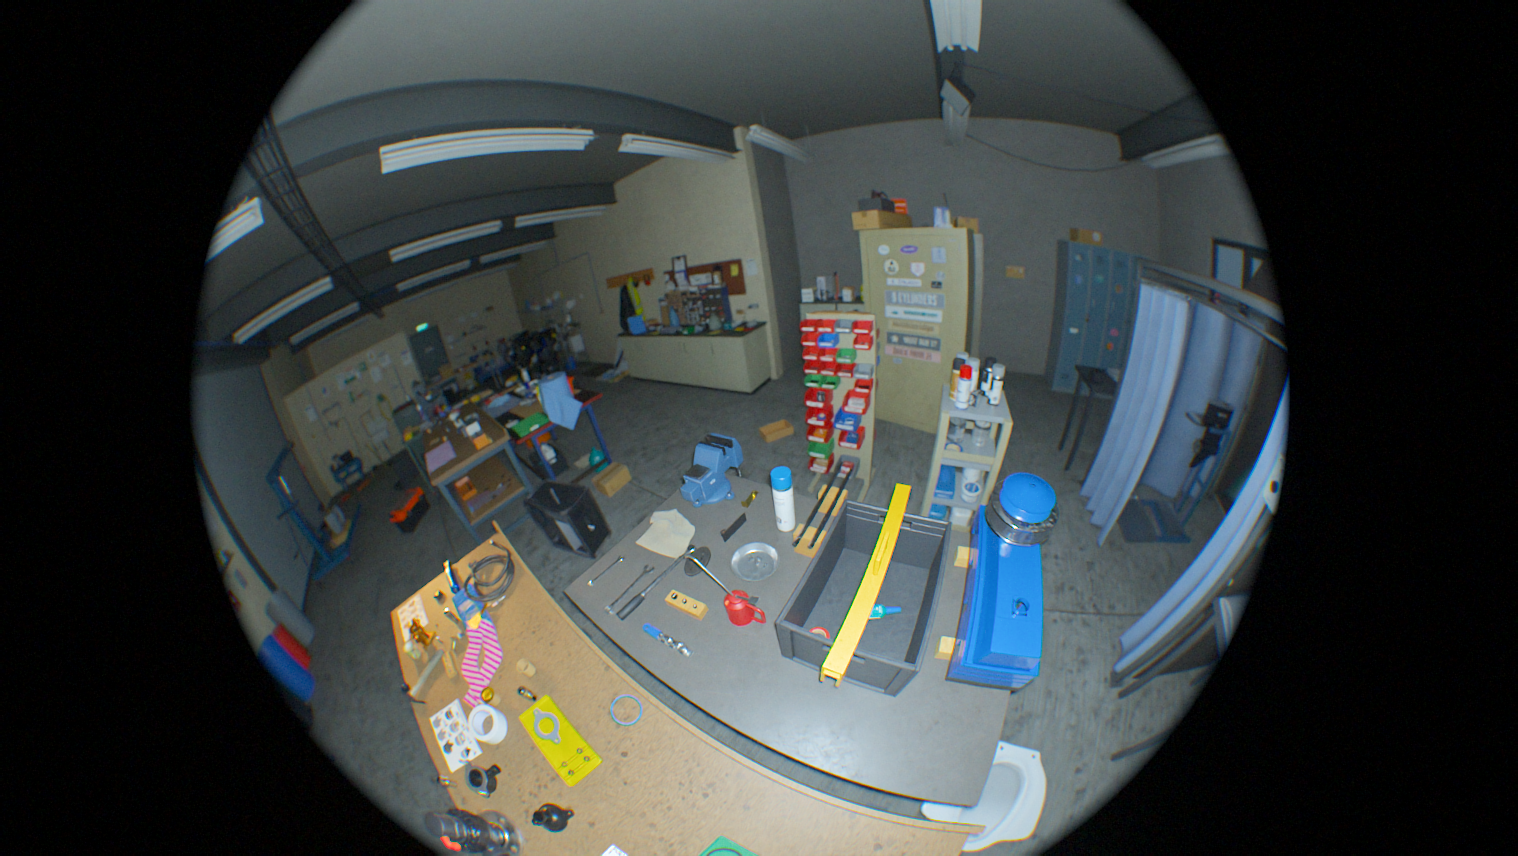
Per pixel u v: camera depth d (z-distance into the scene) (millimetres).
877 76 1888
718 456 1203
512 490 2186
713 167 3566
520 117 1361
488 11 488
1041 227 2561
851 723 446
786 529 1026
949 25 654
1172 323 650
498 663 588
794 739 438
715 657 660
